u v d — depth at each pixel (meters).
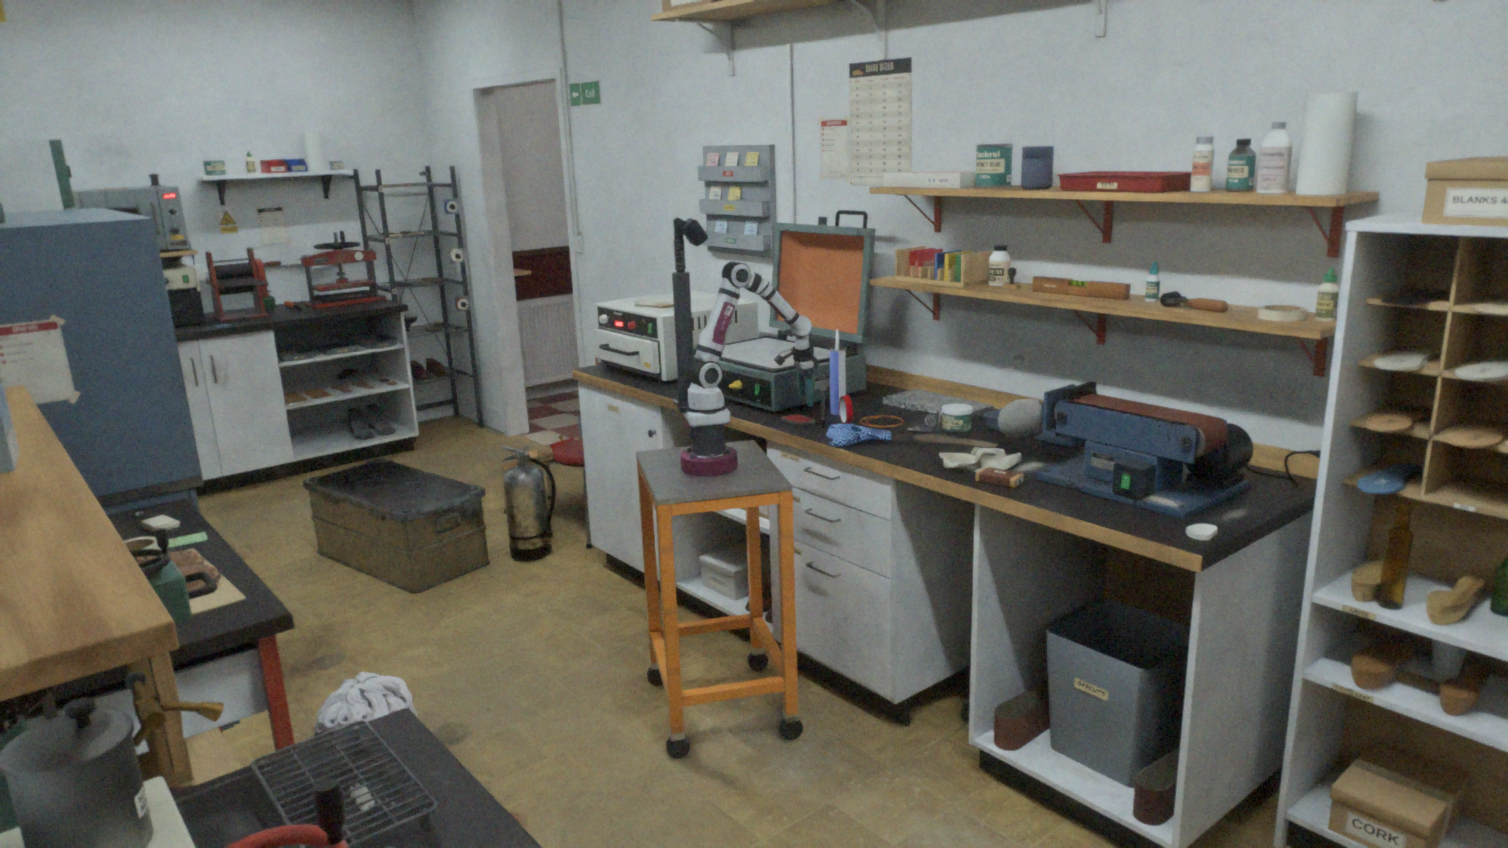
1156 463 2.492
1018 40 3.103
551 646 3.780
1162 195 2.601
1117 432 2.558
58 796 1.212
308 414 6.393
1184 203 2.805
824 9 3.692
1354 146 2.454
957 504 3.137
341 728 1.638
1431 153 2.335
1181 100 2.755
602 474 4.240
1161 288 2.906
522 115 6.954
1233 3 2.603
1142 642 2.865
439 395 6.961
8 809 1.588
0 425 0.947
